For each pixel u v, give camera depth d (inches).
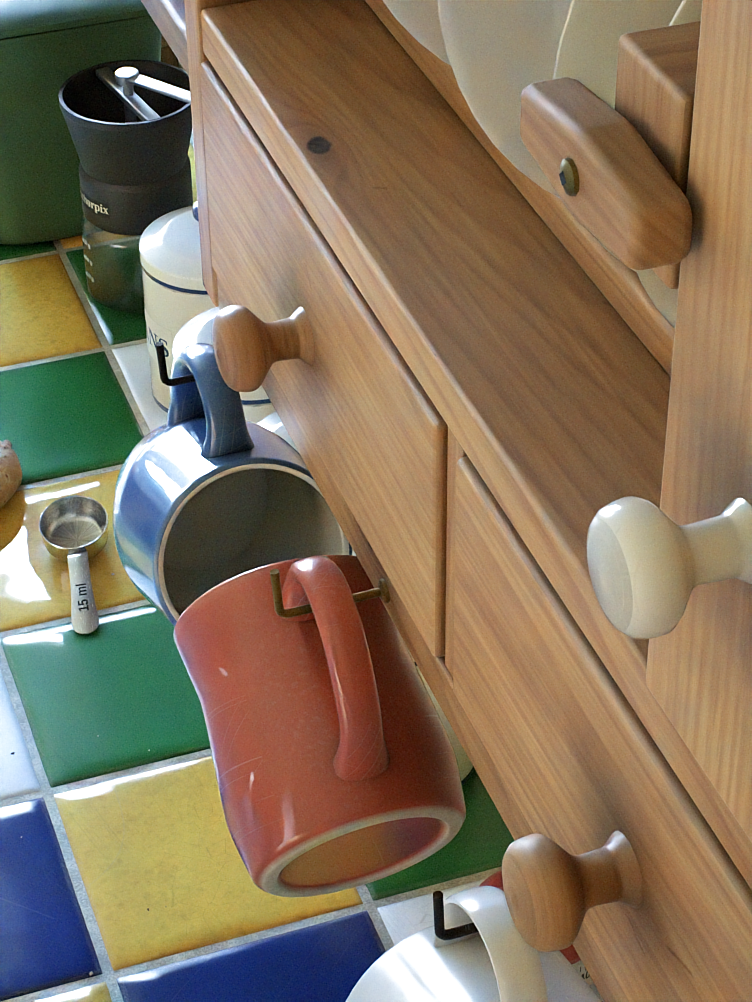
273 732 29.50
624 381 24.82
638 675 21.31
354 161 28.74
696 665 19.48
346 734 28.66
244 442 32.76
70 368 61.21
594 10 21.77
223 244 33.65
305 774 29.13
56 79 62.83
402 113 29.74
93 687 51.12
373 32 31.62
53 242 66.51
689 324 18.12
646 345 25.18
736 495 17.95
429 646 27.64
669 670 20.10
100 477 57.35
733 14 16.25
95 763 49.20
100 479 57.28
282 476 35.75
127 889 46.29
